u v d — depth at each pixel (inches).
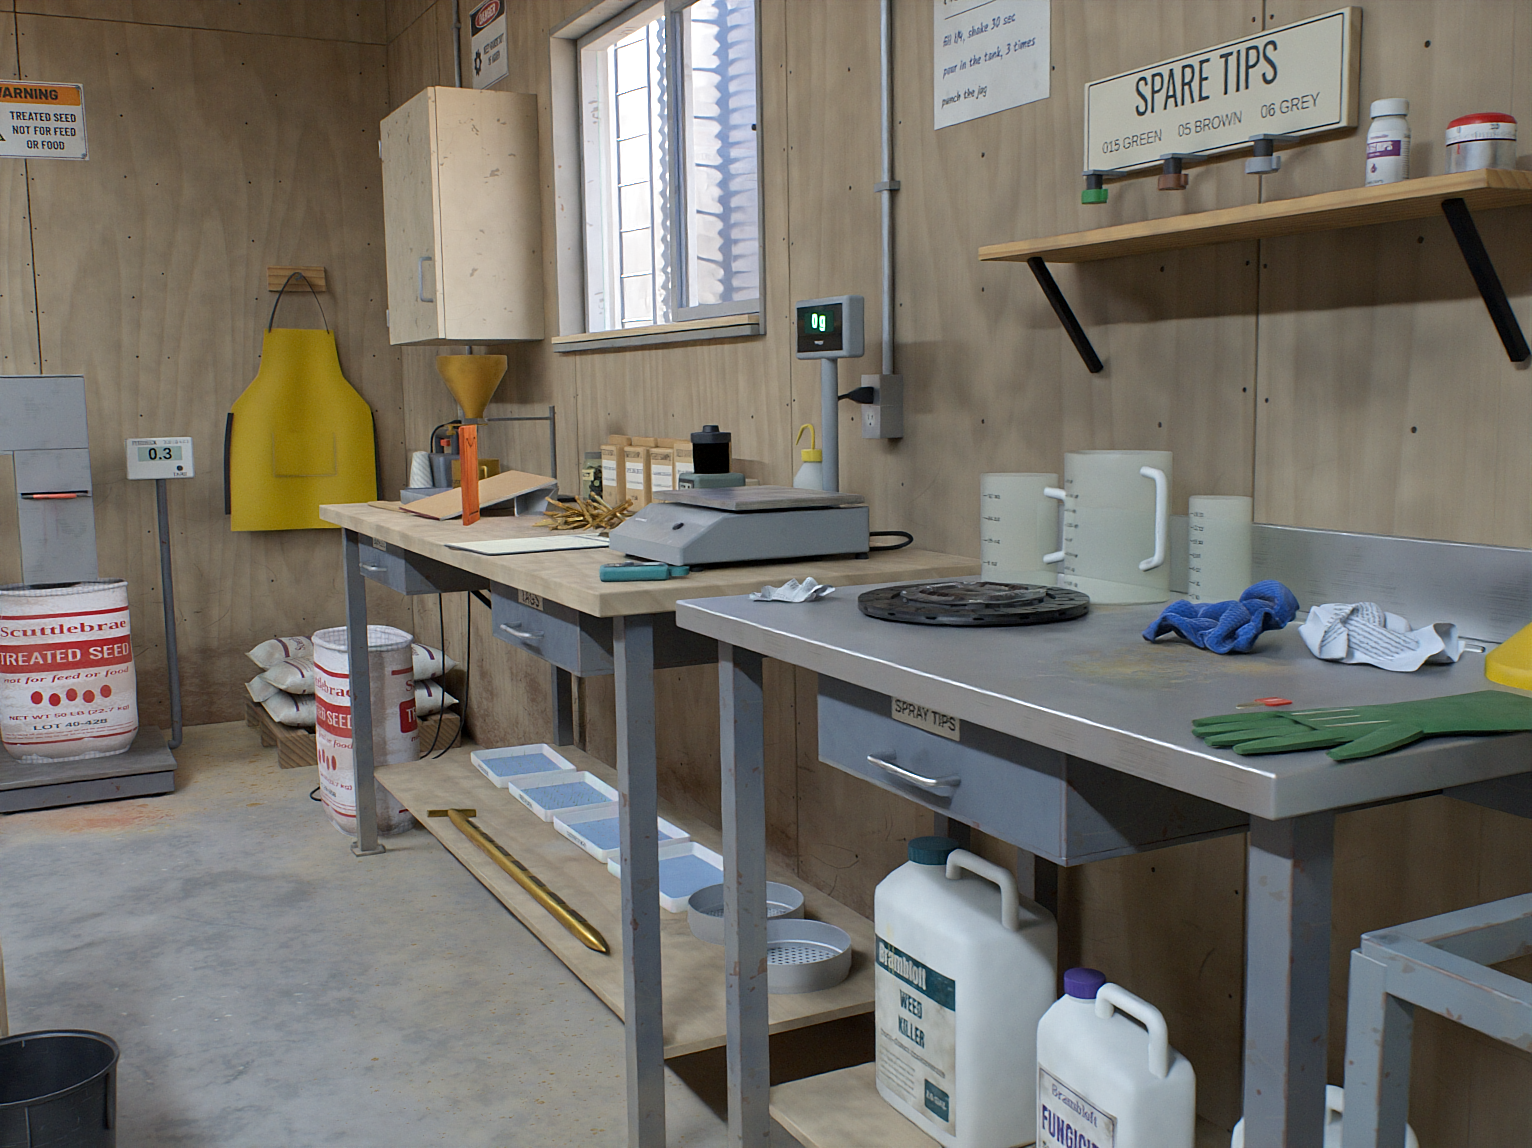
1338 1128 57.45
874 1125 77.77
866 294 104.63
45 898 141.75
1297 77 68.40
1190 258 76.36
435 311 160.64
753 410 121.42
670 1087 101.22
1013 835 56.08
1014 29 87.74
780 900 109.94
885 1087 79.66
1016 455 90.54
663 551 91.17
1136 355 80.46
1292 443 71.21
